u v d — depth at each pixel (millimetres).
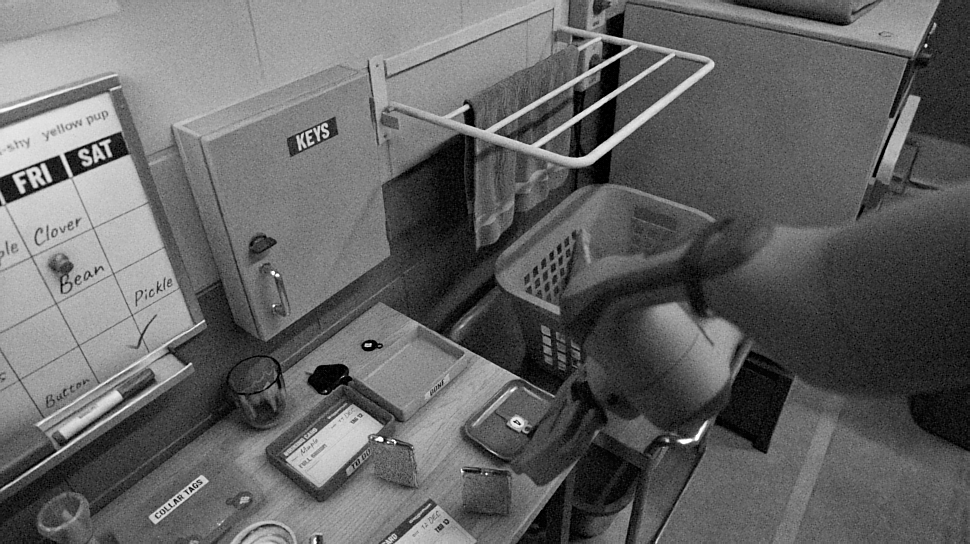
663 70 1622
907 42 1303
